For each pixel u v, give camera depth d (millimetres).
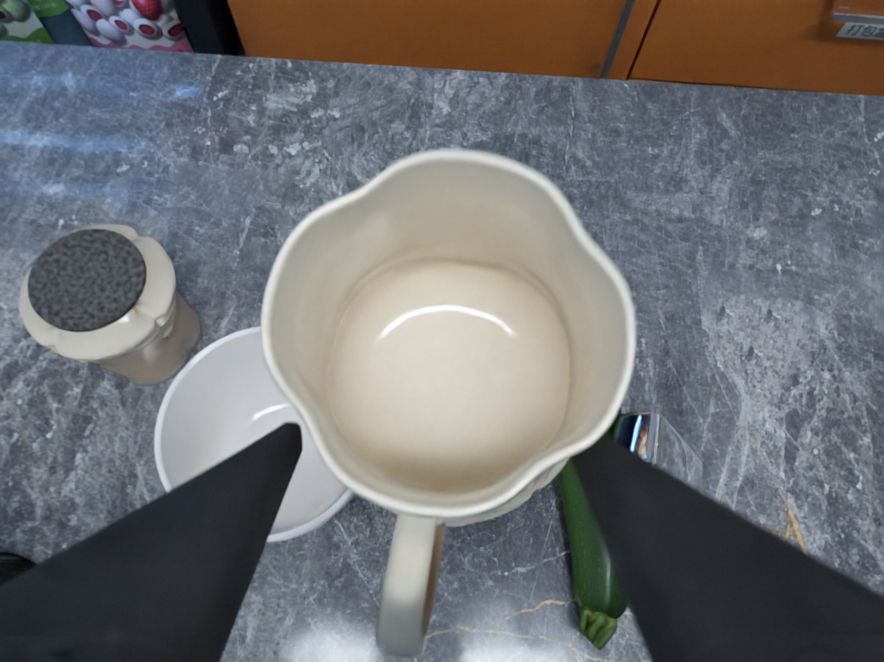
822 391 445
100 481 414
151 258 372
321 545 403
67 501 409
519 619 391
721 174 504
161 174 493
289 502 399
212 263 469
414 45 778
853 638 74
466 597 395
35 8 878
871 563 407
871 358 454
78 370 439
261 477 116
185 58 532
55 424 426
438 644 386
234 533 99
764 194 499
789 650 72
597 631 366
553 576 400
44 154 497
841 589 83
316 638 385
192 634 80
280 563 399
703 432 433
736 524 99
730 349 454
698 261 478
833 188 502
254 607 390
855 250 484
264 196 489
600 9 710
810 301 468
